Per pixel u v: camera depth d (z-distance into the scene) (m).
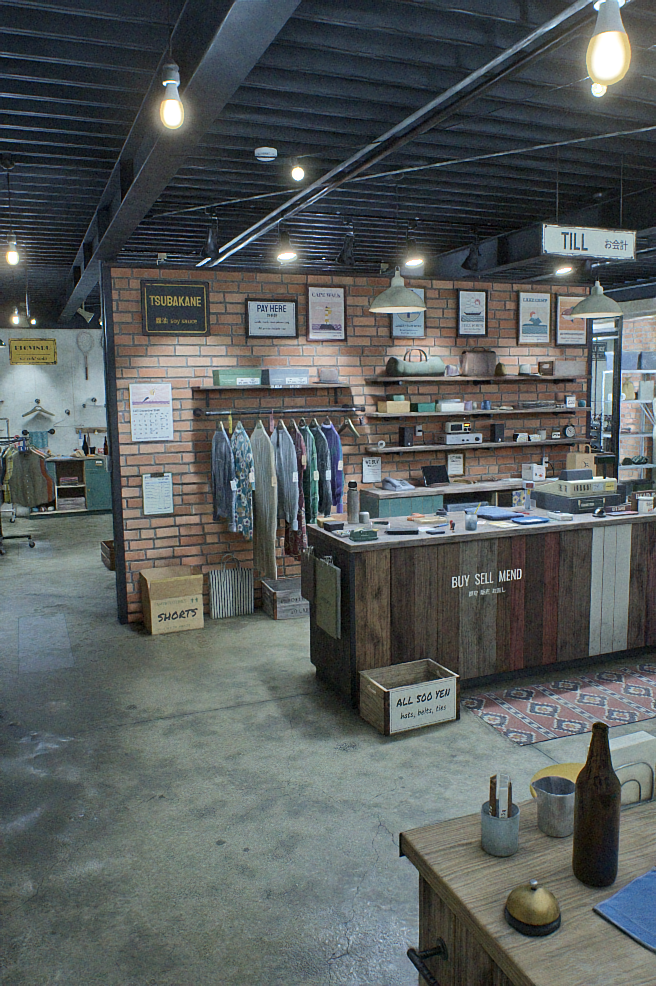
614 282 9.092
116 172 4.102
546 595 4.568
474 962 1.220
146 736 3.901
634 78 3.107
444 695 3.984
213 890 2.687
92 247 6.043
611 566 4.726
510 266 6.109
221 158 3.938
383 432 6.394
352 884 2.710
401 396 6.202
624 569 4.770
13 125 3.365
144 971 2.306
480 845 1.383
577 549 4.615
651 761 1.512
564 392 7.037
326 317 6.081
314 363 6.099
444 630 4.328
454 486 6.414
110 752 3.731
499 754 3.654
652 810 1.483
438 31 2.563
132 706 4.274
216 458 5.605
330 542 4.302
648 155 3.960
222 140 3.706
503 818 1.334
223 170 4.151
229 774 3.505
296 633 5.507
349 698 4.231
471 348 6.612
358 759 3.630
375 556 4.114
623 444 11.751
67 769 3.565
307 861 2.848
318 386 5.809
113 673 4.776
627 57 1.068
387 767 3.549
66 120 3.436
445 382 6.557
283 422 5.641
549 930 1.148
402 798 3.278
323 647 4.505
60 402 10.838
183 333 5.685
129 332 5.550
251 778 3.467
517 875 1.295
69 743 3.830
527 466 6.711
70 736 3.908
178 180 4.420
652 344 11.131
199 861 2.855
